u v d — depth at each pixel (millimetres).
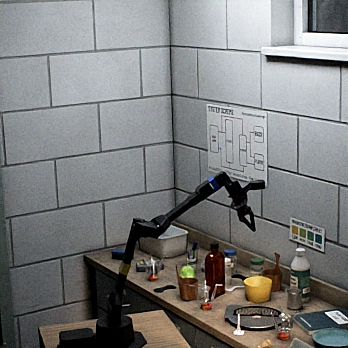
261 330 2850
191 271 3310
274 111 3223
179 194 3919
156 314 3102
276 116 3213
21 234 3563
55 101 3536
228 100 3469
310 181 3100
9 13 3356
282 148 3211
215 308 3065
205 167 3693
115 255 3655
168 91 3832
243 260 3511
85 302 3797
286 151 3193
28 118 3484
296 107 3105
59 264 3689
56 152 3582
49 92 3516
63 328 2999
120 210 3808
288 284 3271
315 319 2894
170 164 3910
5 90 3407
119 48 3657
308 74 3019
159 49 3765
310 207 3123
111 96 3676
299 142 3120
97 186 3721
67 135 3595
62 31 3494
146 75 3753
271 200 3321
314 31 3167
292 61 3084
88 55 3580
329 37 3061
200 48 3591
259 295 3092
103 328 2793
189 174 3816
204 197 2800
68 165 3624
